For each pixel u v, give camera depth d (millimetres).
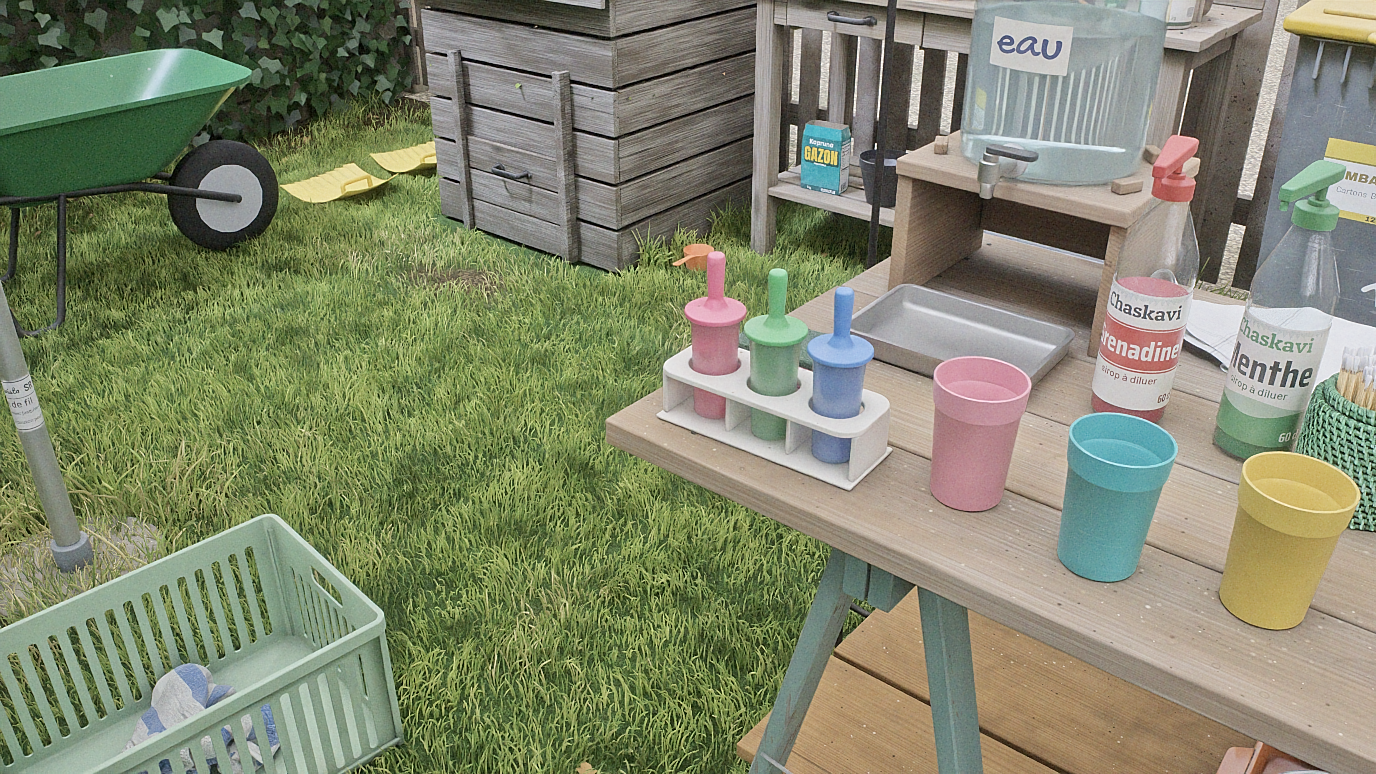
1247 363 906
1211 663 727
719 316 950
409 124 4554
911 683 1362
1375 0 2102
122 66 3276
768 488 911
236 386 2614
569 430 2480
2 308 1778
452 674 1764
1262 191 2861
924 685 1359
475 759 1649
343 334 2906
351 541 2122
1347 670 718
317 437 2406
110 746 1653
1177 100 2378
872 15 2776
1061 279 1284
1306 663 725
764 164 3173
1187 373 1081
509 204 3382
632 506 2195
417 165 3946
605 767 1619
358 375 2641
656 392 1052
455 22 3261
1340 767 667
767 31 2995
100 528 2108
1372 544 838
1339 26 1964
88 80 3214
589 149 3099
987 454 849
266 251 3361
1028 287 1264
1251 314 896
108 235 3489
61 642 1586
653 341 2804
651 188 3213
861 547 862
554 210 3259
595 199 3159
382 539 2127
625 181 3151
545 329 2876
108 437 2408
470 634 1879
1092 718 1307
